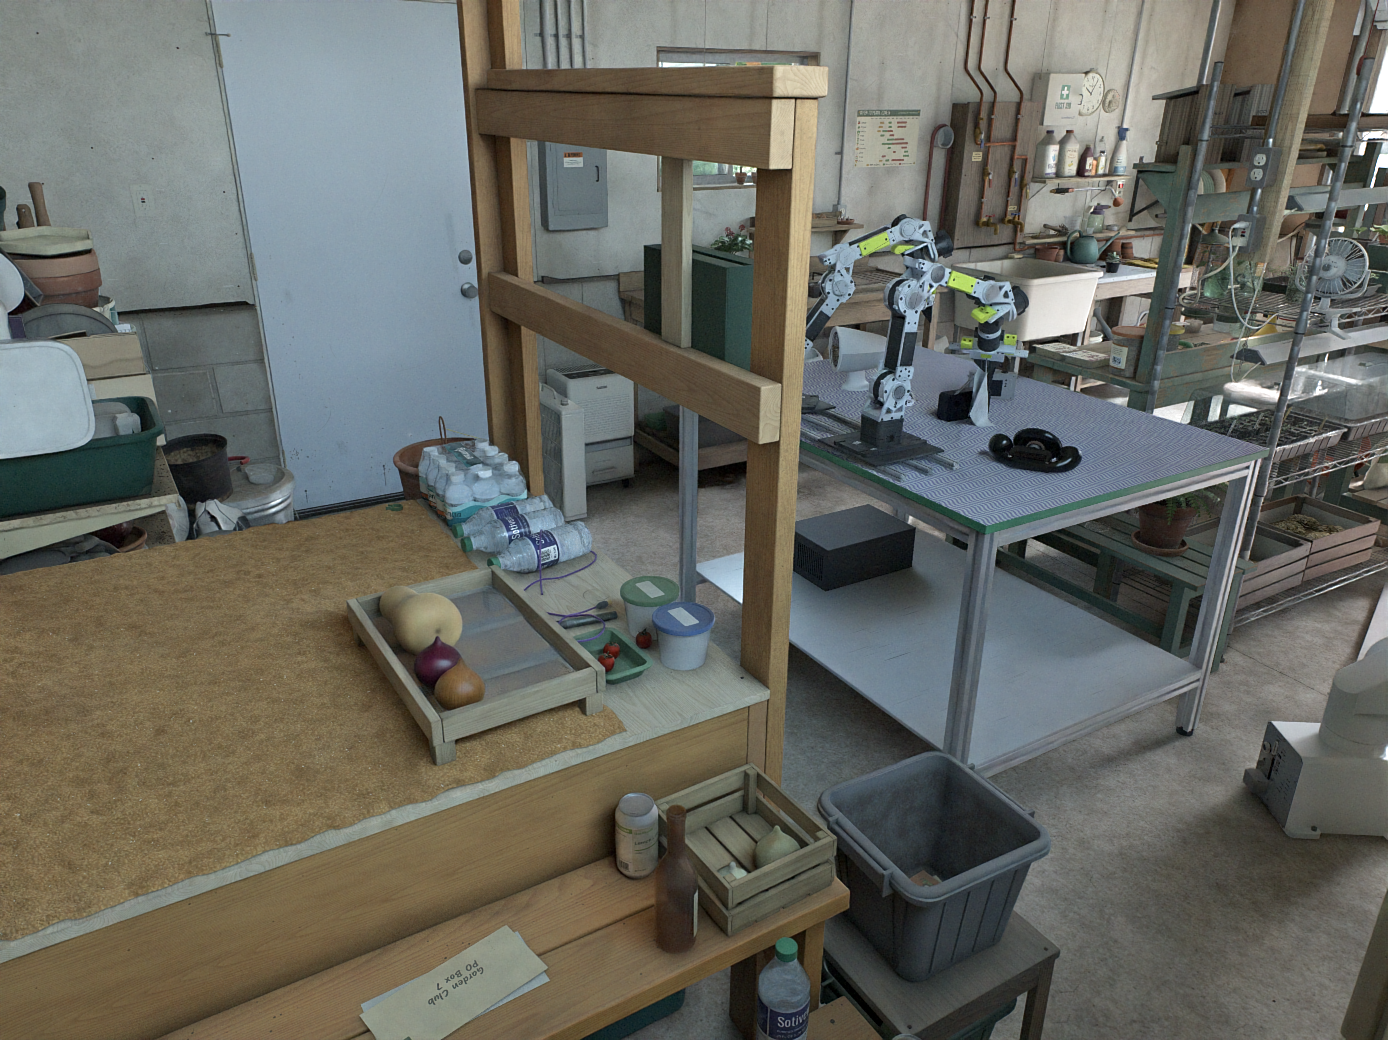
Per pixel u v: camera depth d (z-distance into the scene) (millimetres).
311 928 1391
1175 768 2877
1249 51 6410
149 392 2395
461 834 1470
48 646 1792
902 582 3409
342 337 4259
